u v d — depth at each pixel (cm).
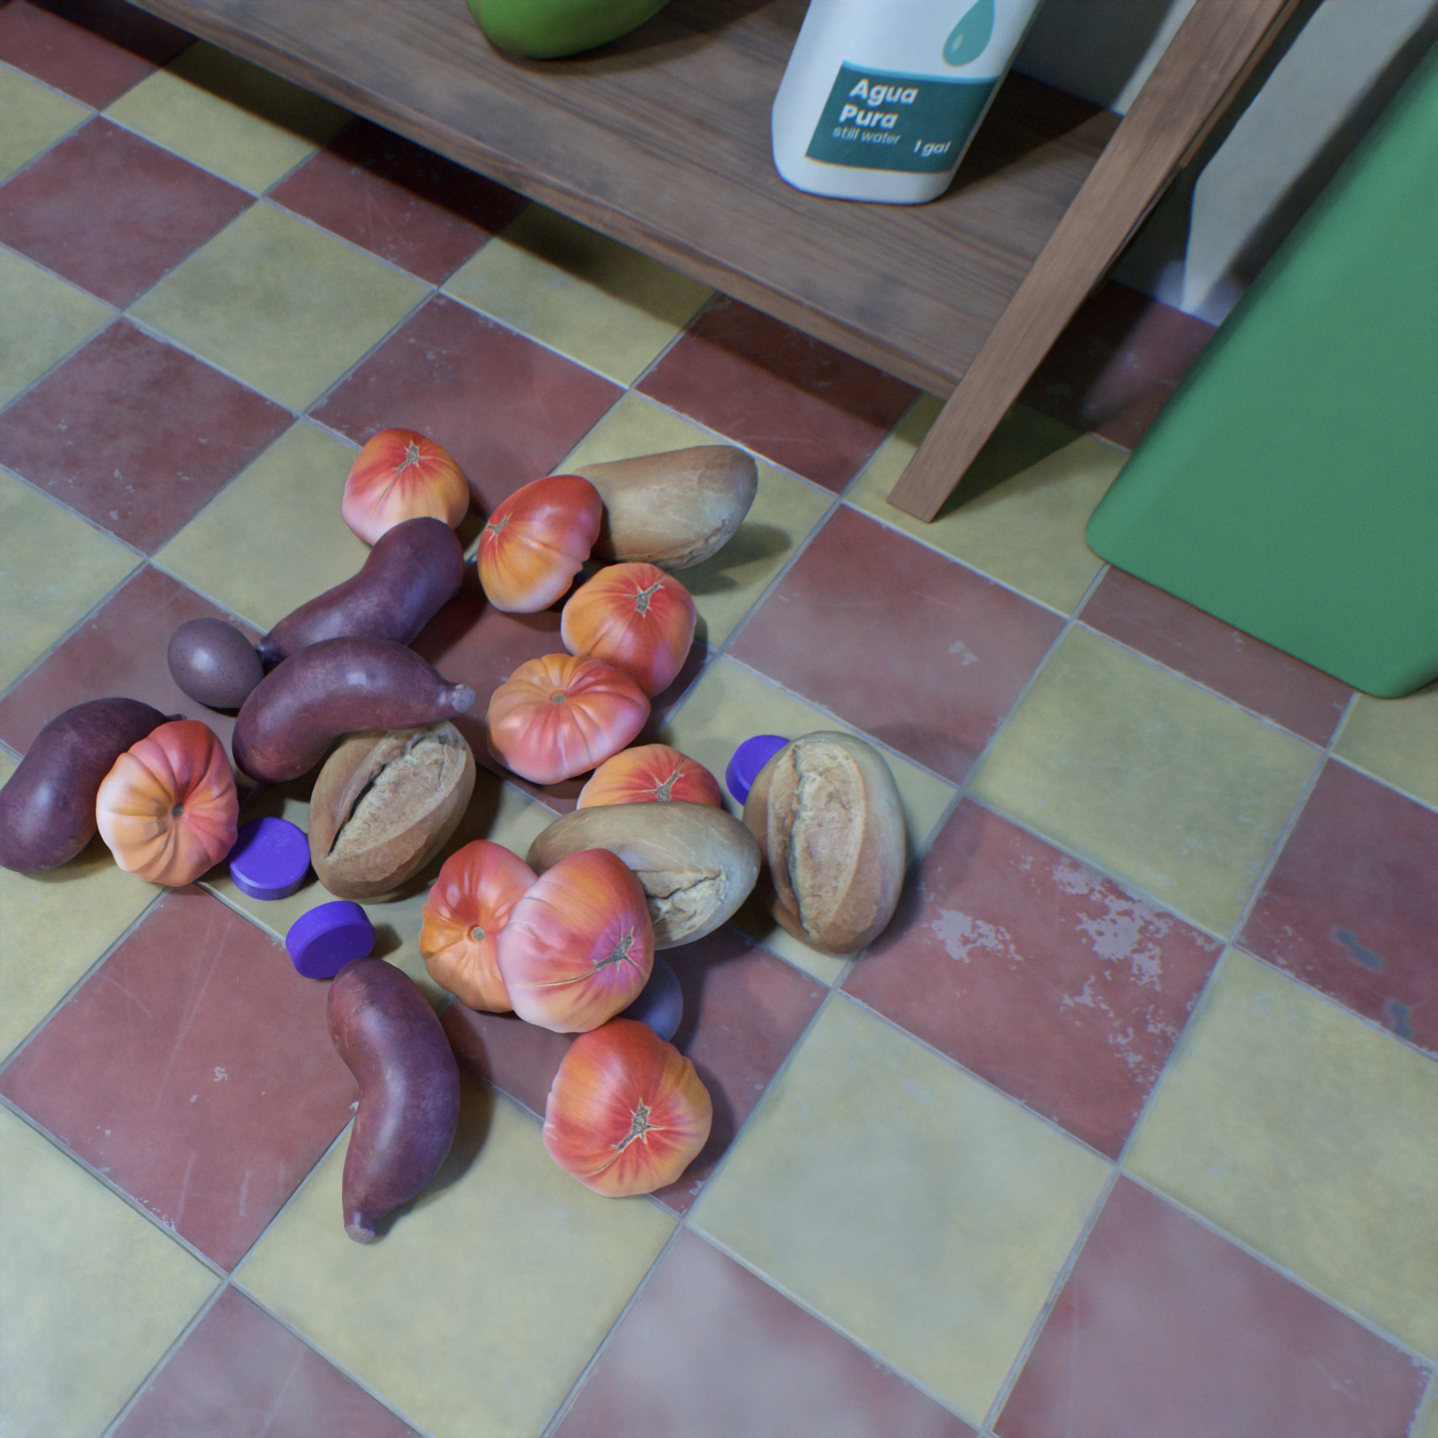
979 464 102.5
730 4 108.1
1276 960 84.1
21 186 115.1
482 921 77.4
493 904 76.2
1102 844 87.7
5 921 84.0
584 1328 73.5
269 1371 72.3
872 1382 72.5
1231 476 87.4
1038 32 102.6
